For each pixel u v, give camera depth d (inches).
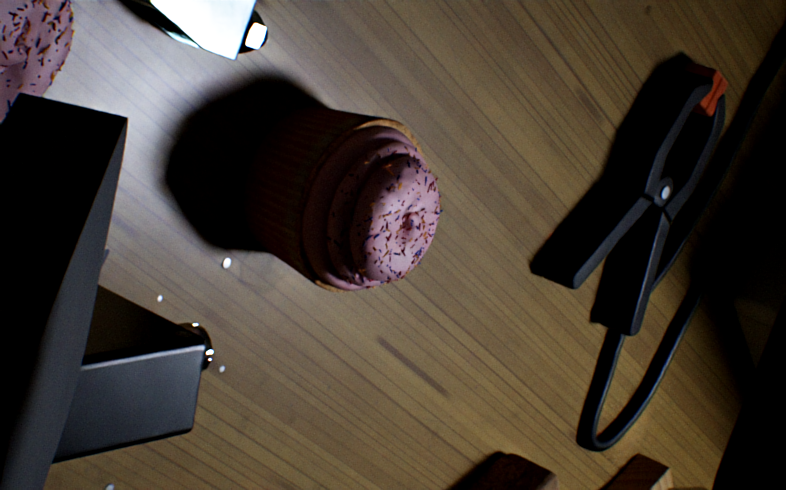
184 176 23.19
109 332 19.60
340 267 23.34
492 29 26.99
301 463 26.84
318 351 26.31
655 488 33.77
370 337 27.12
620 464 34.04
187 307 23.98
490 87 27.40
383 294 27.03
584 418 32.43
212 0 21.75
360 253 23.08
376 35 25.09
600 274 31.41
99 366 18.88
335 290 24.18
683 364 34.66
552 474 30.21
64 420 4.62
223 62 23.07
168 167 22.93
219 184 23.71
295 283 25.46
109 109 21.89
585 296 31.27
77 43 21.21
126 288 23.04
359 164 23.10
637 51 30.08
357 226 22.92
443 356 28.68
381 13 25.03
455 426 29.55
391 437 28.32
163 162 22.83
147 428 19.71
